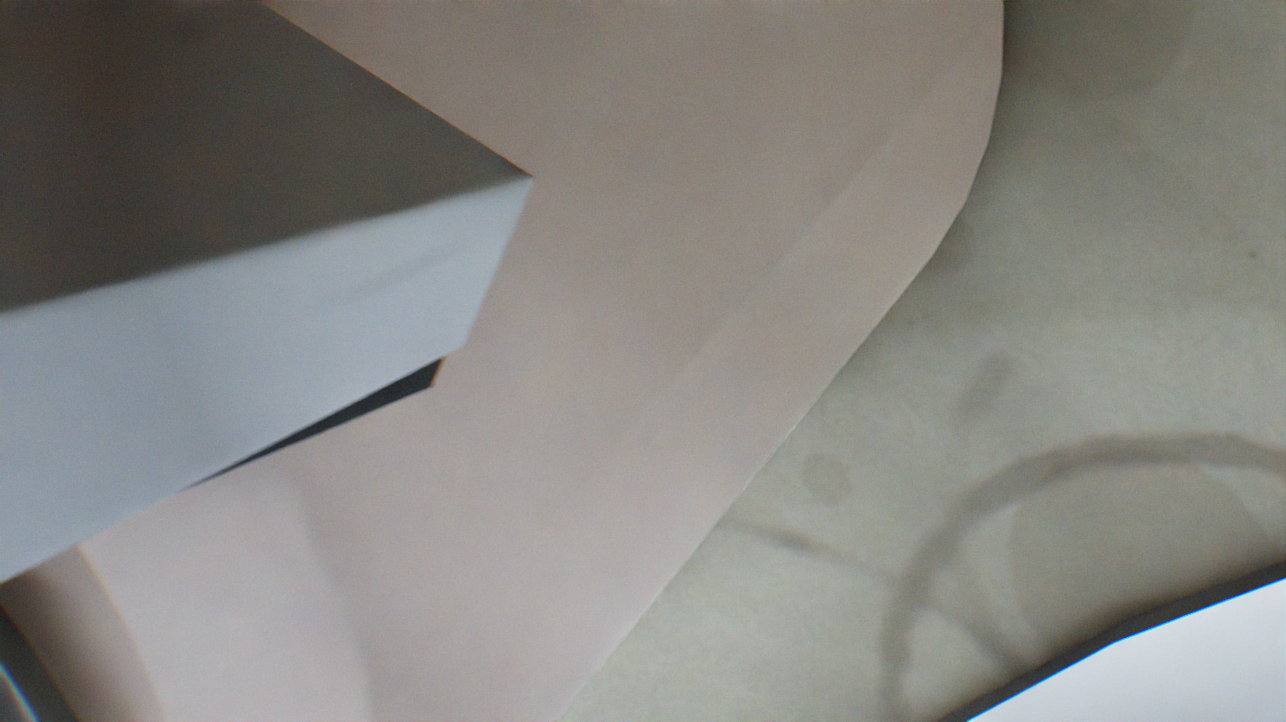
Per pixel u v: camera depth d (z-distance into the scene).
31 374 0.057
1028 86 0.161
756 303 0.116
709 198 0.112
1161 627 0.170
